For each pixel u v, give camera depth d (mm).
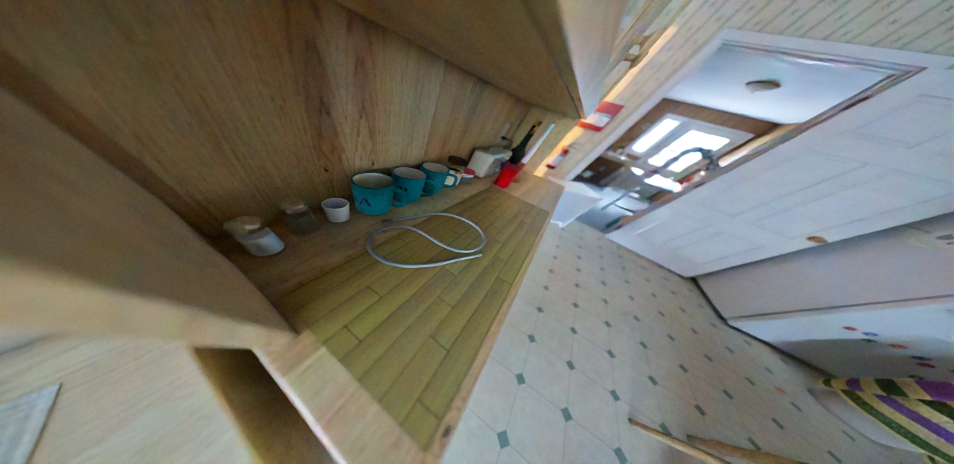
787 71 1790
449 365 207
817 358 1278
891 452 979
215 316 93
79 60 124
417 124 397
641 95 1511
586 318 1183
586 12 113
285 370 173
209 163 206
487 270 339
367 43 233
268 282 230
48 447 165
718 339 1330
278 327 159
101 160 151
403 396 177
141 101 151
